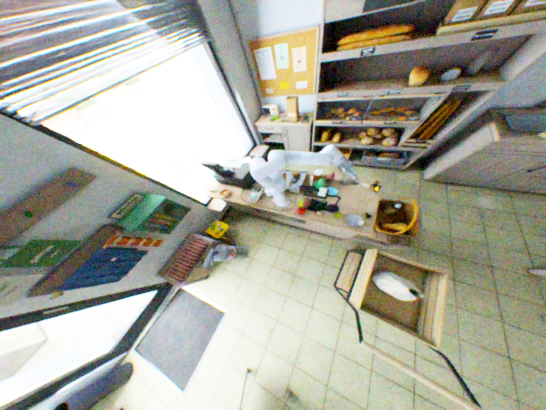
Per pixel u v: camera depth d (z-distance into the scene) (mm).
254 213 1958
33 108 674
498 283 1314
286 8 1194
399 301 959
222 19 1254
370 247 1675
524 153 1252
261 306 1562
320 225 1373
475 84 1074
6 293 712
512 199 1667
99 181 925
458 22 914
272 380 1252
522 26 808
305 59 1462
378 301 979
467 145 1477
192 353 1451
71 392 1201
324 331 1359
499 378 1047
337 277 1500
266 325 1465
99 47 768
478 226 1585
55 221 824
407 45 997
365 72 1409
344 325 1356
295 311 1483
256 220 2167
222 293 1706
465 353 1136
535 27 799
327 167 2477
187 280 1505
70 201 847
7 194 673
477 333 1179
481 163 1463
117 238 1005
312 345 1323
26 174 697
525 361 1065
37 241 744
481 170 1537
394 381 1127
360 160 2291
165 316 1682
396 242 1162
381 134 1878
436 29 999
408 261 952
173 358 1458
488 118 1359
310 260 1721
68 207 848
